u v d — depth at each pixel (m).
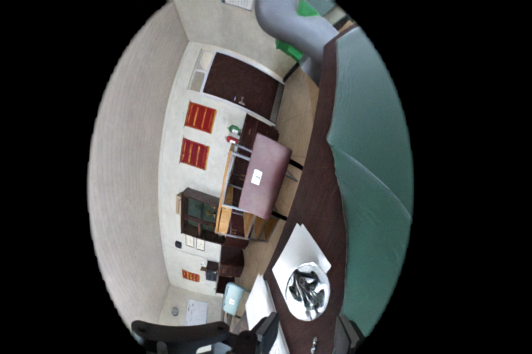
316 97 0.390
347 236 0.099
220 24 1.017
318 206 0.181
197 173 2.258
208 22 0.943
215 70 1.754
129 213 1.082
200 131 2.049
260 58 1.735
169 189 2.164
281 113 2.115
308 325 0.112
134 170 1.151
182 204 1.965
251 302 0.319
